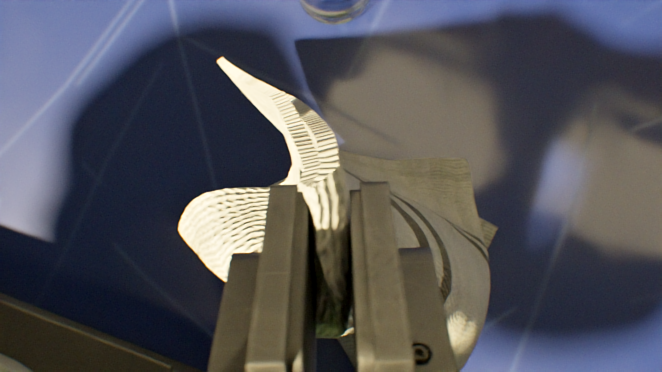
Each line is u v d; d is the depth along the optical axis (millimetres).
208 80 343
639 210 322
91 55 349
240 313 87
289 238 89
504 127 329
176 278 342
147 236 344
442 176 323
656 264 321
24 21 353
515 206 328
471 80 331
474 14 332
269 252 86
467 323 195
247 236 135
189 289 342
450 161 324
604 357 322
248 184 340
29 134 351
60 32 351
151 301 343
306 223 93
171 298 342
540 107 328
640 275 322
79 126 349
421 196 315
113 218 346
